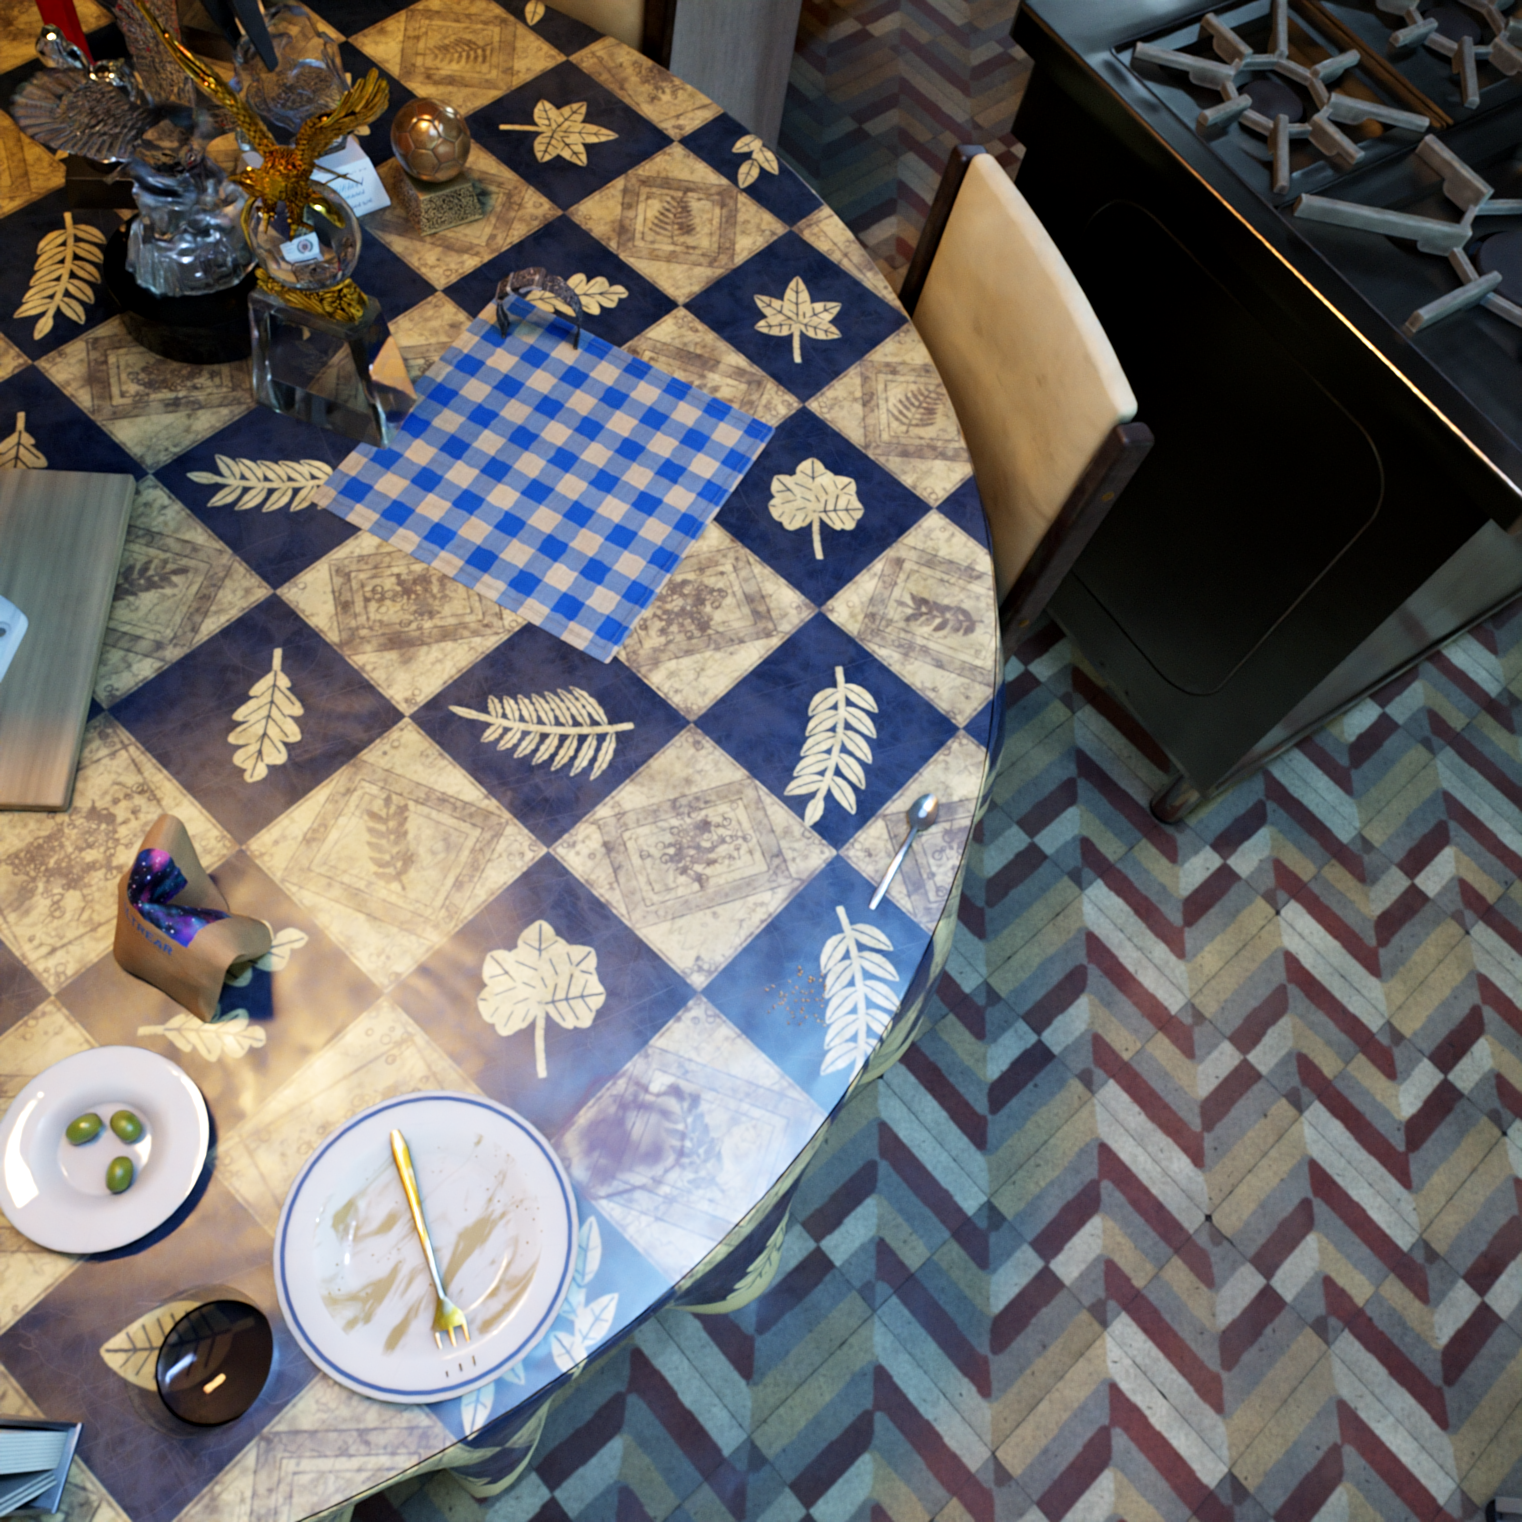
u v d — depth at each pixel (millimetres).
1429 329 1233
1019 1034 1777
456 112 1193
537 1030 945
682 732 1062
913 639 1127
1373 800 2005
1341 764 2026
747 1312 1586
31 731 980
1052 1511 1535
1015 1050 1767
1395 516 1317
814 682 1097
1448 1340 1674
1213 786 1759
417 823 1001
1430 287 1258
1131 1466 1565
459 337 1205
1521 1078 1841
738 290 1274
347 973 946
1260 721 1617
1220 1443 1589
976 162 1161
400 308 1213
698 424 1197
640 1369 1545
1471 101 1378
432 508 1123
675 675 1084
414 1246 869
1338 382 1300
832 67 2571
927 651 1124
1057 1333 1620
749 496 1171
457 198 1243
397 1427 828
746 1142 930
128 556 1068
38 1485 768
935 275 1250
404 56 1355
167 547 1076
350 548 1097
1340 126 1377
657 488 1161
